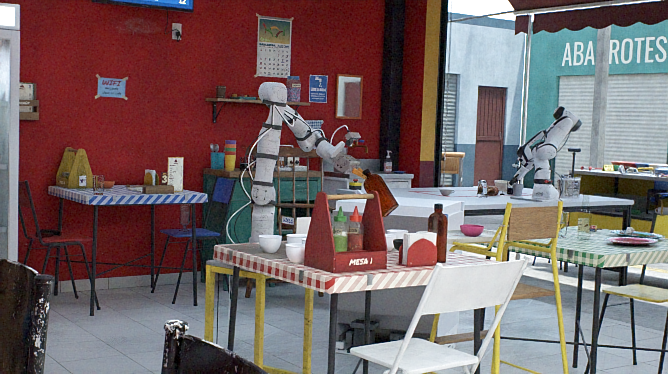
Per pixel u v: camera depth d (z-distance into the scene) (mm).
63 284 6189
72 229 6196
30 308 1403
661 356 4270
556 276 3687
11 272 1484
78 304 5829
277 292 6482
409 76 7471
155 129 6477
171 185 5886
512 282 2994
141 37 6361
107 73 6244
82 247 5616
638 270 8149
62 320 5364
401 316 4670
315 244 3039
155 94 6455
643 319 6006
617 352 5080
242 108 6860
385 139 7553
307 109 7190
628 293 4424
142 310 5721
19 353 1436
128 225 6422
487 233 4051
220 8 6688
